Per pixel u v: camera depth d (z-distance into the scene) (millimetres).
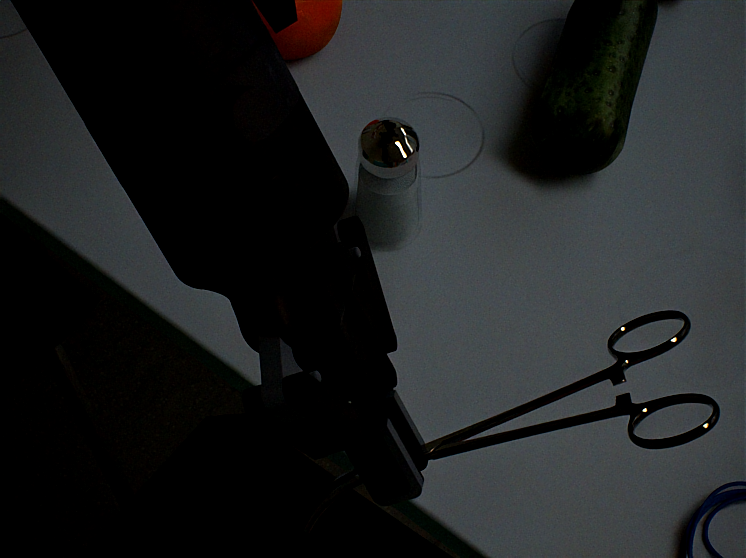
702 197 982
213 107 578
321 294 628
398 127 898
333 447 642
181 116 577
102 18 560
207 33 572
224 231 597
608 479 885
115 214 972
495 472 887
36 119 1008
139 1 559
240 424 1210
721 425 903
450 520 872
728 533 869
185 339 936
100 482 1681
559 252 961
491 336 931
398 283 949
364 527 1166
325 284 628
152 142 582
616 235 967
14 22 1048
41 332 1241
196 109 577
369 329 665
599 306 942
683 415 906
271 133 575
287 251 604
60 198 978
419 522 890
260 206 595
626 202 979
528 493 880
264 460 1189
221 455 1189
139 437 1708
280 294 611
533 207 977
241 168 589
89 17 560
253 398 605
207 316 936
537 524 871
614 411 659
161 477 1180
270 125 574
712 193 983
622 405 660
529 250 961
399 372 918
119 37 563
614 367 686
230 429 1201
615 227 970
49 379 1743
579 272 953
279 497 1176
